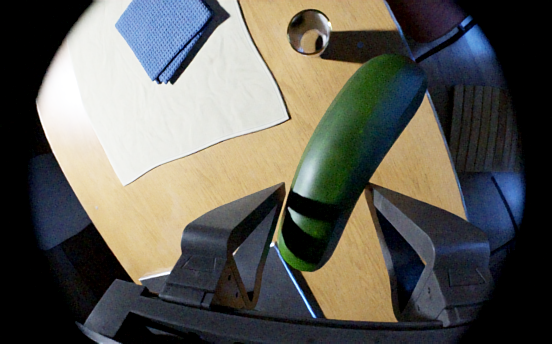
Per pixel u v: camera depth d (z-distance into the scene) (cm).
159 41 31.7
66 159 46.5
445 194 29.9
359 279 37.5
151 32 31.6
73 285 189.6
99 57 36.0
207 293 6.6
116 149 41.2
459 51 77.9
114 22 33.3
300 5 27.1
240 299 8.7
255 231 12.0
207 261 7.6
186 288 6.8
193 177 39.0
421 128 28.2
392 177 31.1
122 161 41.7
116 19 33.1
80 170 46.1
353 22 26.3
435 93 85.4
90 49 36.0
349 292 38.8
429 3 43.4
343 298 39.5
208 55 31.7
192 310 6.2
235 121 33.8
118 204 46.0
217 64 31.8
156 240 46.3
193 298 6.5
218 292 6.8
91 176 45.7
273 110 32.0
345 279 38.1
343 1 25.8
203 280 6.9
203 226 8.1
